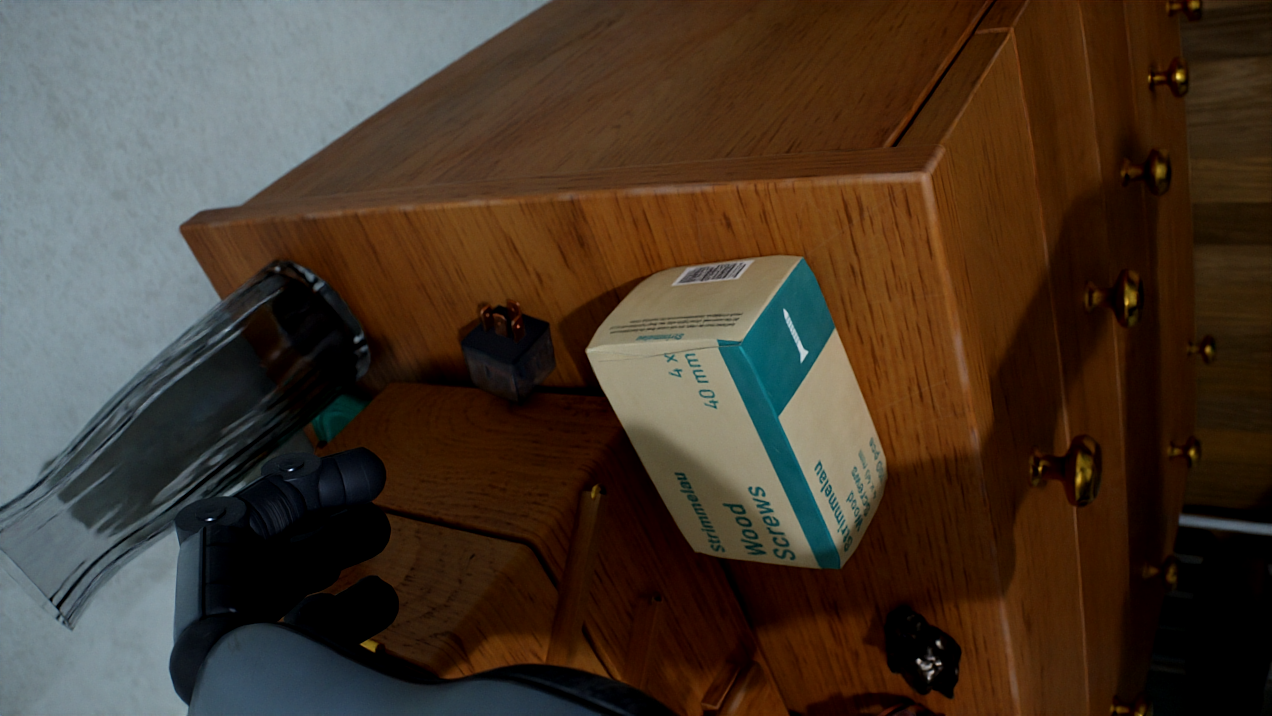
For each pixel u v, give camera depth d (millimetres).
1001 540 357
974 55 375
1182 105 948
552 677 133
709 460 325
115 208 530
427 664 299
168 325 562
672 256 346
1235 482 1376
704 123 406
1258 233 1139
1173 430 960
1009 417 400
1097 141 548
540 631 337
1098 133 549
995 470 344
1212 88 1067
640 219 343
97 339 525
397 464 413
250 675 148
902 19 439
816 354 313
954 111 336
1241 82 1044
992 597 369
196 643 160
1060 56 463
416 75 712
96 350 524
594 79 528
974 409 319
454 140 522
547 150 448
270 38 608
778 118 382
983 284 360
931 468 343
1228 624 1204
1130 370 680
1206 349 1025
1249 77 1035
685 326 303
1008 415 398
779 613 456
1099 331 567
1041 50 430
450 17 736
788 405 299
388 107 661
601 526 348
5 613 482
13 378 485
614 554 370
